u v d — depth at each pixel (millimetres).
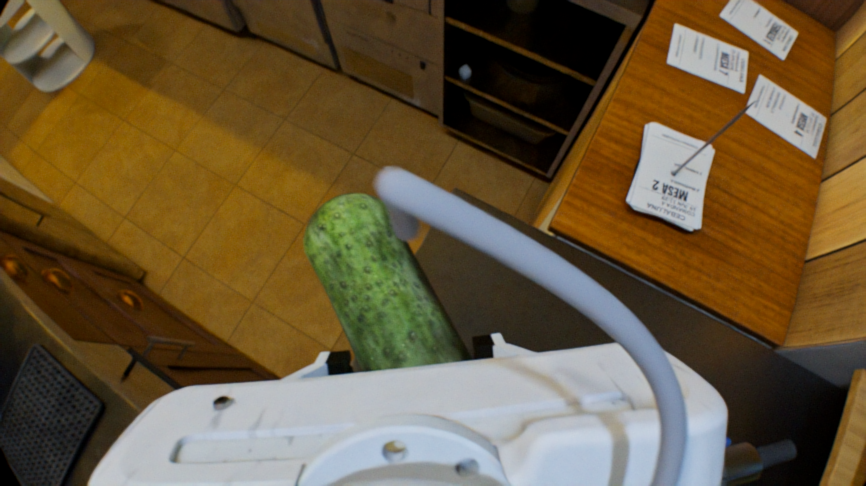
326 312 1452
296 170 1619
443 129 1676
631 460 97
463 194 497
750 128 517
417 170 1620
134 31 1855
